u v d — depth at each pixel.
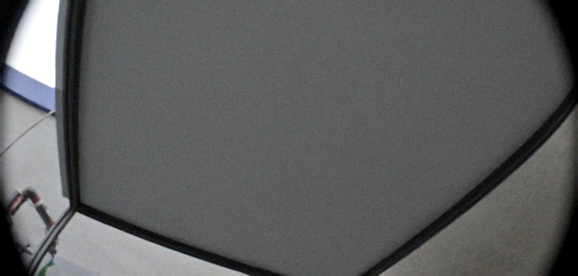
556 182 0.801
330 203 0.854
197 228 0.970
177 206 0.902
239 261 1.089
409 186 0.795
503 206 0.980
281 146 0.730
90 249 2.877
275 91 0.636
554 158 0.841
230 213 0.908
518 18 0.499
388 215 0.876
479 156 0.718
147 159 0.783
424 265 1.230
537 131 0.652
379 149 0.720
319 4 0.520
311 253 1.026
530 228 0.836
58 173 3.342
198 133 0.718
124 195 0.888
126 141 0.748
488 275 0.914
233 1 0.524
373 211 0.867
